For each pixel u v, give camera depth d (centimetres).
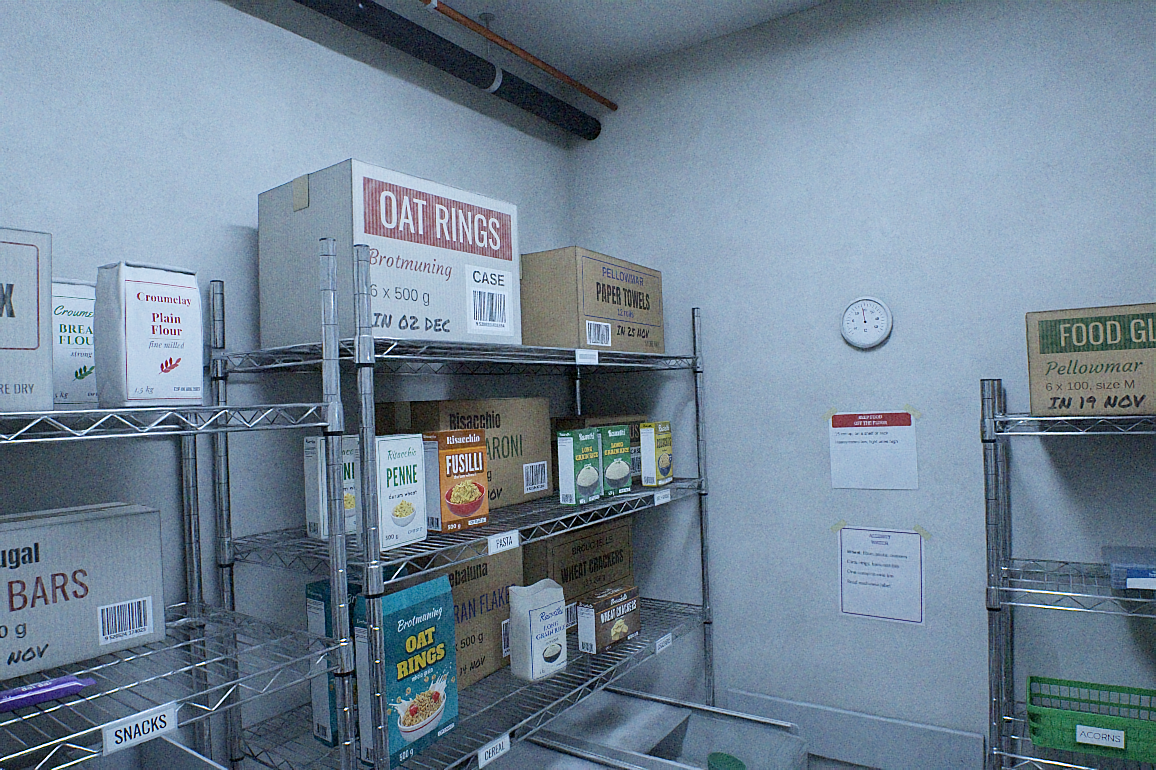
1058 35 159.5
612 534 204.7
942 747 172.7
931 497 176.5
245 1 143.8
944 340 174.6
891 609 181.7
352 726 103.6
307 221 126.9
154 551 105.1
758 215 201.3
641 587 223.4
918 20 176.7
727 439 207.1
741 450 204.7
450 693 132.4
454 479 136.1
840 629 189.1
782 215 197.4
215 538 135.1
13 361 84.8
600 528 200.1
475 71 182.8
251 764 138.2
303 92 155.0
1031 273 163.8
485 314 144.0
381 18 156.6
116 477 120.9
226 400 134.2
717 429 208.9
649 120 220.6
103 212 120.6
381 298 123.3
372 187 122.7
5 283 84.3
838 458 189.2
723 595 208.0
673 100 215.9
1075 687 152.3
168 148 130.3
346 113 164.4
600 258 173.2
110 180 121.7
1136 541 152.3
